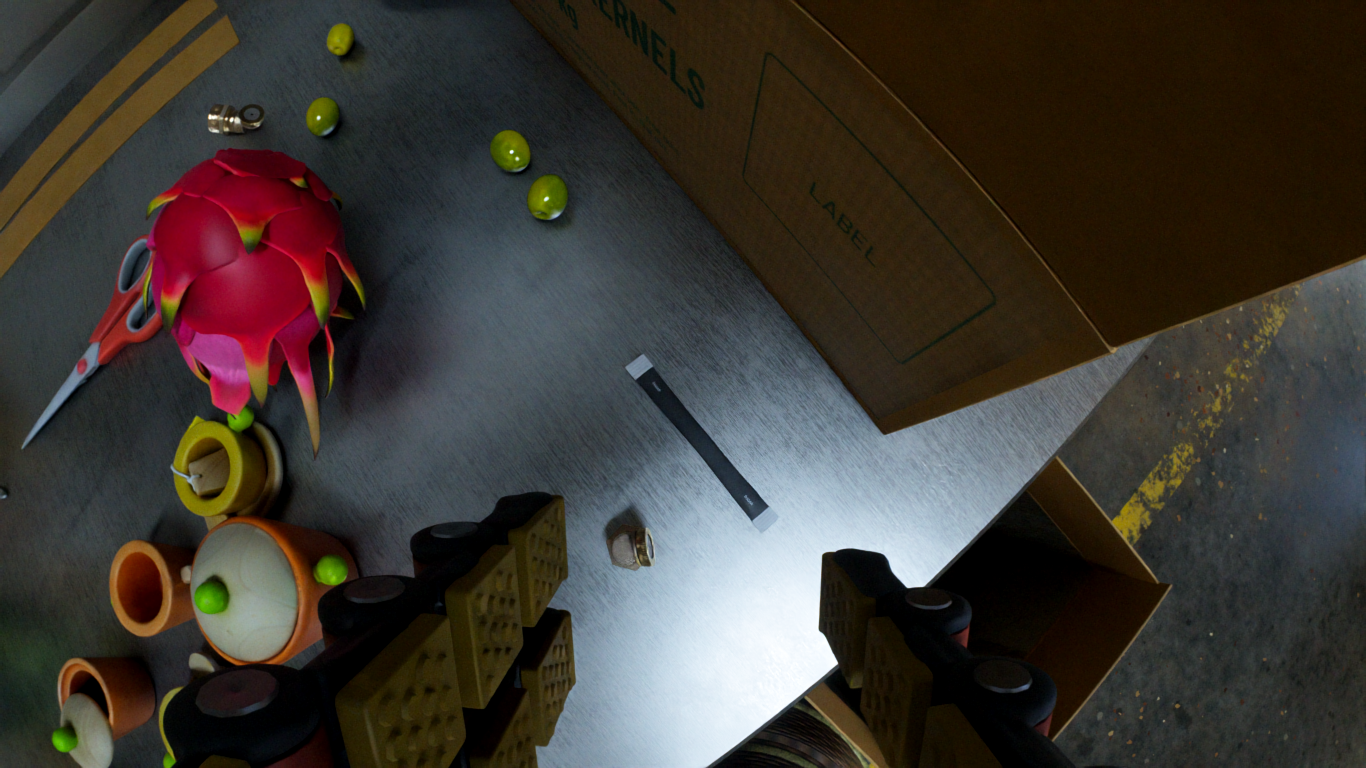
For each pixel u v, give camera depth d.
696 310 0.327
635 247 0.334
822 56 0.158
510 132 0.326
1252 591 1.038
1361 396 1.125
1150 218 0.097
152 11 0.388
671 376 0.320
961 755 0.055
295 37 0.371
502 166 0.330
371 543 0.303
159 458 0.311
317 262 0.245
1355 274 1.197
